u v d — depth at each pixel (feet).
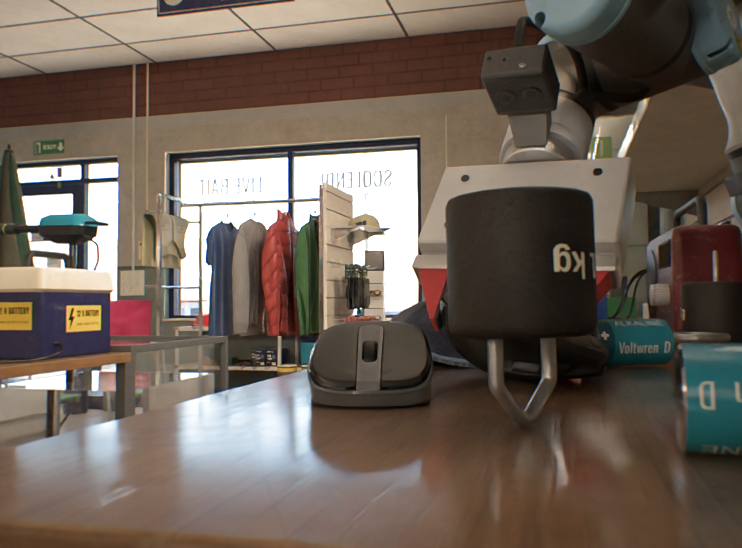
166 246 14.809
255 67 21.265
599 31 1.398
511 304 0.835
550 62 1.544
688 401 0.700
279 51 21.092
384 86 20.253
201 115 21.650
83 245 22.810
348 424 0.941
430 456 0.741
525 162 1.699
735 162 2.335
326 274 13.286
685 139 4.895
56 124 22.920
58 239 8.936
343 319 13.524
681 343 0.752
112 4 17.825
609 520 0.520
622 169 1.567
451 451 0.765
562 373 1.380
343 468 0.690
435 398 1.190
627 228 1.548
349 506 0.561
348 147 20.728
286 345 20.698
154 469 0.692
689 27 1.588
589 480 0.637
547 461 0.714
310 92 20.802
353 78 20.492
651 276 3.462
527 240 0.836
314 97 20.766
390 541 0.478
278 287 13.760
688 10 1.588
